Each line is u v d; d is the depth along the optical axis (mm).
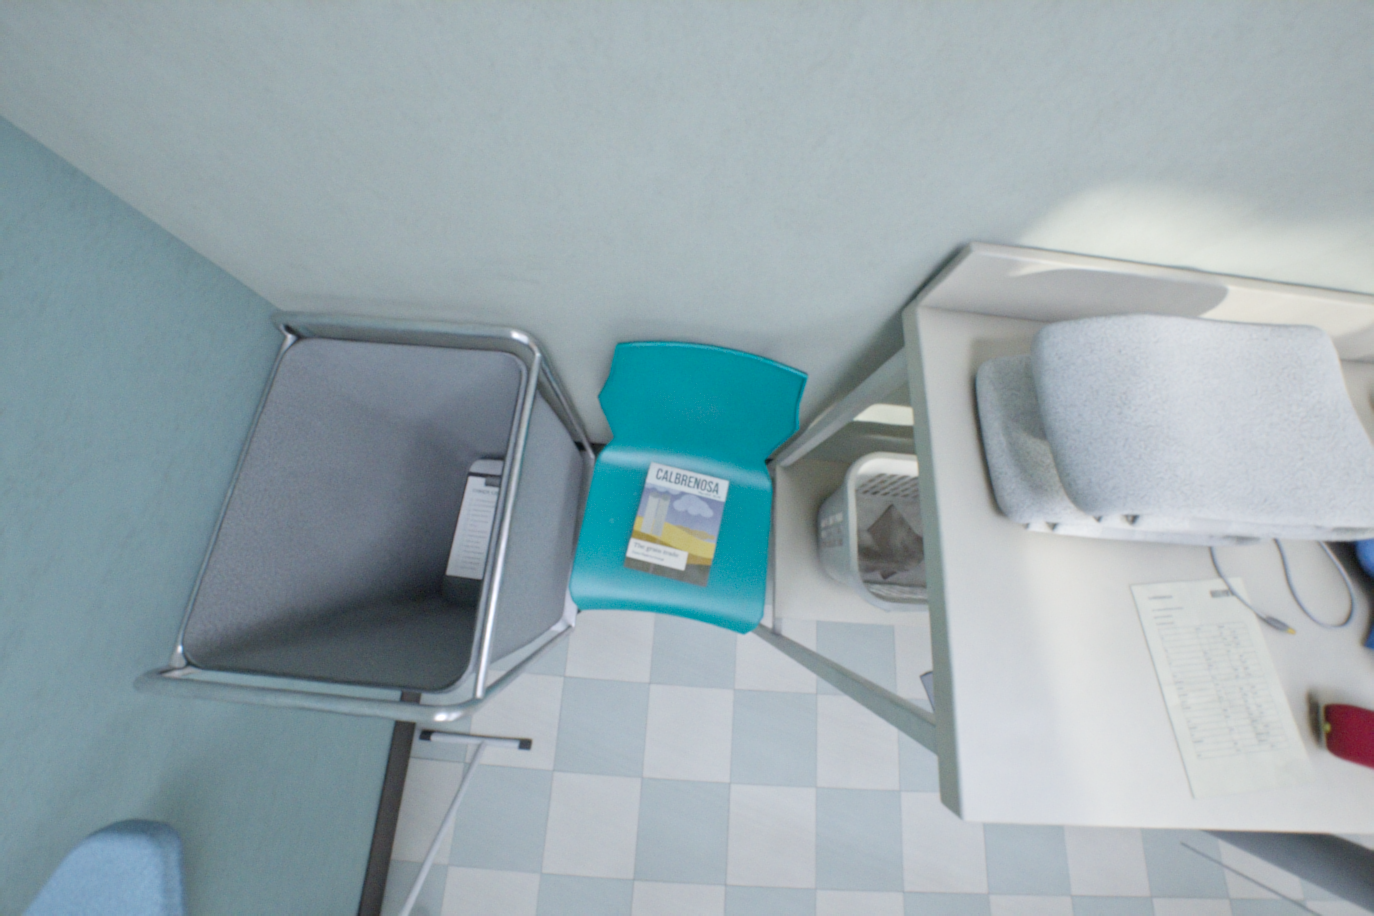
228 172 387
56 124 346
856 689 586
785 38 259
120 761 466
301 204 422
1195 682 376
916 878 1072
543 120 324
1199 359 326
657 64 280
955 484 419
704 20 254
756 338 620
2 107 333
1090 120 286
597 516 825
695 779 1115
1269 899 1089
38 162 364
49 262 379
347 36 273
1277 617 397
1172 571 405
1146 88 264
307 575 653
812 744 1151
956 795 349
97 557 434
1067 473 334
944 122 299
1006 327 474
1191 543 405
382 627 779
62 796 416
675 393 683
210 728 570
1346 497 287
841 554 864
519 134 336
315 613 674
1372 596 408
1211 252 384
